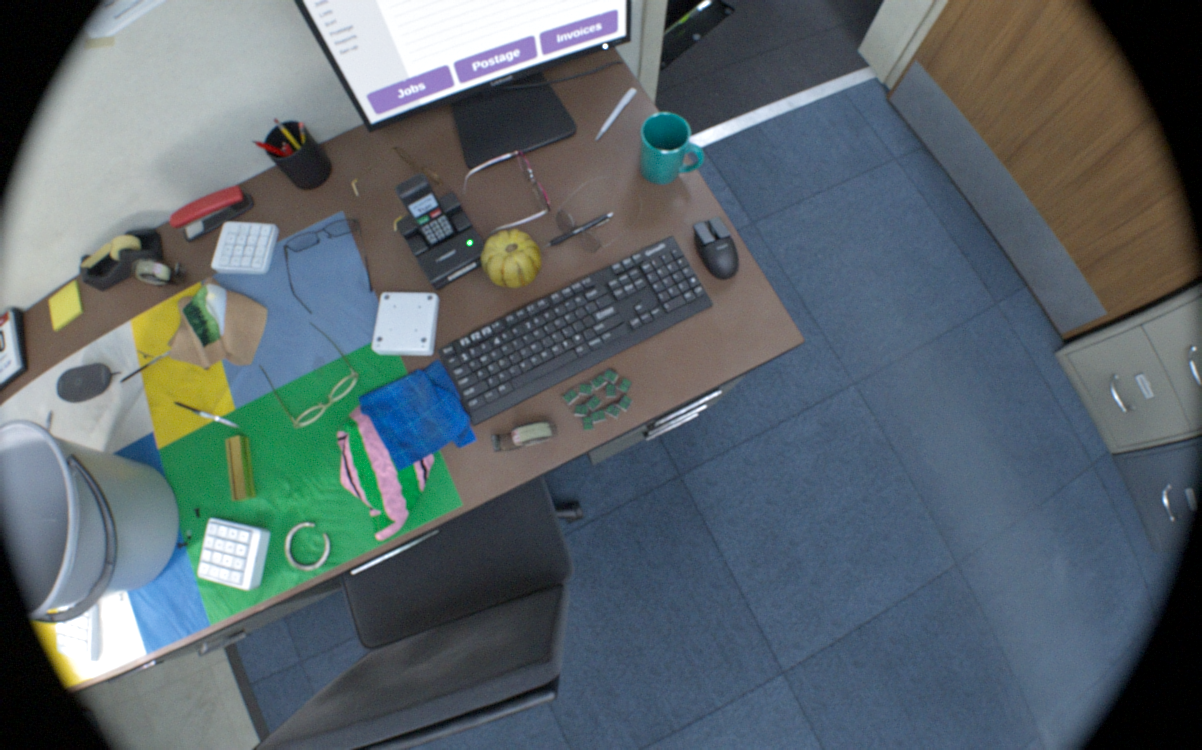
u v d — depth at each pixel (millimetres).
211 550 780
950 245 1719
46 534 725
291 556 790
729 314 885
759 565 1481
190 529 807
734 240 919
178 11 638
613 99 996
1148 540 1457
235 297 869
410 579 1045
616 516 1521
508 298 898
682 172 930
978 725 1350
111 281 903
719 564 1484
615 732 1378
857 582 1463
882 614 1439
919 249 1716
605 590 1472
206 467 832
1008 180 1556
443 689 625
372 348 848
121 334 894
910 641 1418
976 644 1409
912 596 1449
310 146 886
